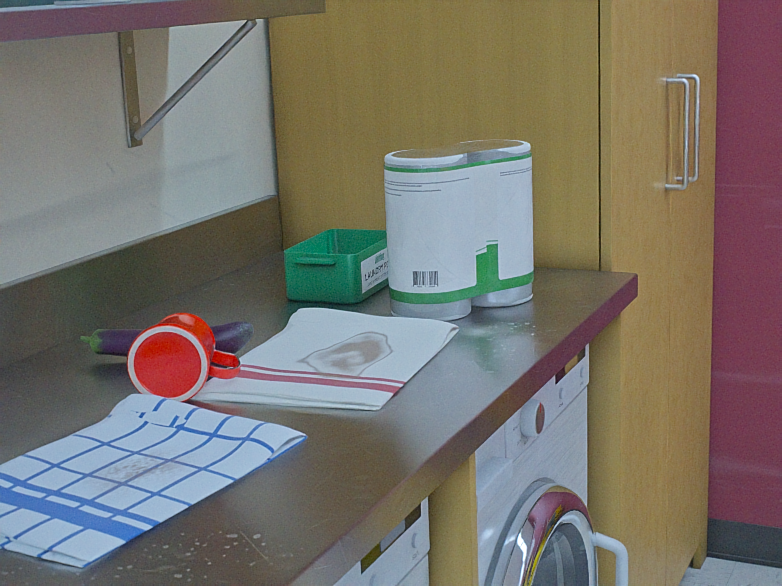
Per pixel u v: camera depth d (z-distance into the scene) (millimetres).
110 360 1589
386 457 1227
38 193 1652
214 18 1520
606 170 1934
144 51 1840
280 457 1239
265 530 1074
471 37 1975
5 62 1580
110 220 1794
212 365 1424
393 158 1667
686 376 2549
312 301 1832
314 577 1017
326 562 1034
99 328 1743
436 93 2024
